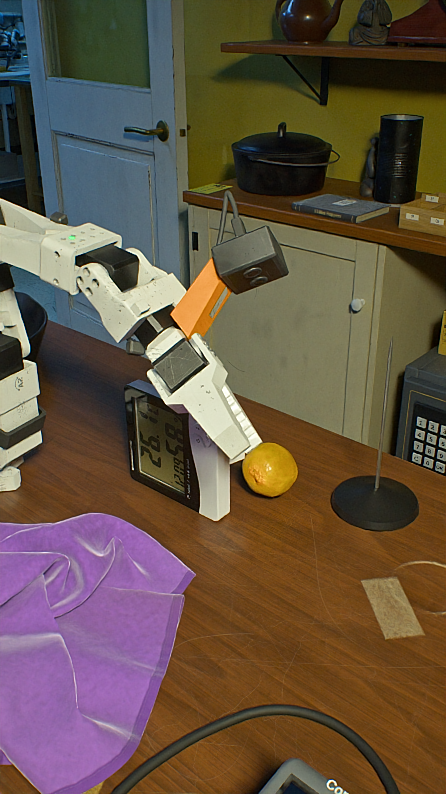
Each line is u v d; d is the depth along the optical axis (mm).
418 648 519
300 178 1923
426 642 524
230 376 2174
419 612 550
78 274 521
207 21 2272
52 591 544
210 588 574
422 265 1843
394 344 1859
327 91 2070
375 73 1976
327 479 704
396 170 1804
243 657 513
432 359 1801
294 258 1872
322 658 512
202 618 546
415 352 1964
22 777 434
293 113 2184
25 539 580
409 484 696
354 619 544
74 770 425
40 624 516
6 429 656
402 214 1654
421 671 501
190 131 2468
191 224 2058
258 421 802
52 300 3877
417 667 504
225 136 2379
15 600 535
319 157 1920
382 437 632
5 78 5080
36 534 576
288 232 1847
